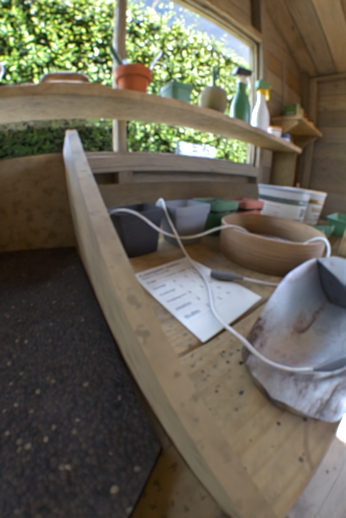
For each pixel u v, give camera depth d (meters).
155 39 0.698
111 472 0.050
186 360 0.139
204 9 0.356
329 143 0.866
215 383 0.119
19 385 0.082
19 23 0.350
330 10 0.324
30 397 0.076
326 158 0.917
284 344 0.142
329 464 0.407
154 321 0.059
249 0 0.405
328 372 0.104
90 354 0.110
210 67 0.940
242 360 0.136
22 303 0.149
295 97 0.811
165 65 0.792
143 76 0.299
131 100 0.289
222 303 0.204
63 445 0.055
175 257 0.320
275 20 0.494
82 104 0.277
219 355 0.142
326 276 0.192
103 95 0.255
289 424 0.084
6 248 0.248
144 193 0.517
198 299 0.212
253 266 0.271
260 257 0.259
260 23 0.452
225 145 1.263
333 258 0.180
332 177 0.925
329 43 0.478
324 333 0.146
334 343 0.131
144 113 0.371
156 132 0.962
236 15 0.391
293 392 0.101
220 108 0.431
